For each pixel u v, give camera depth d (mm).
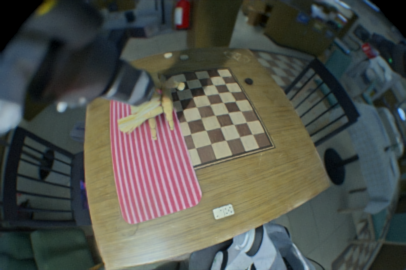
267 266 359
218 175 379
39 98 53
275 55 1757
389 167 556
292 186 398
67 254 510
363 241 902
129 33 106
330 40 1441
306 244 1102
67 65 53
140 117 290
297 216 1153
